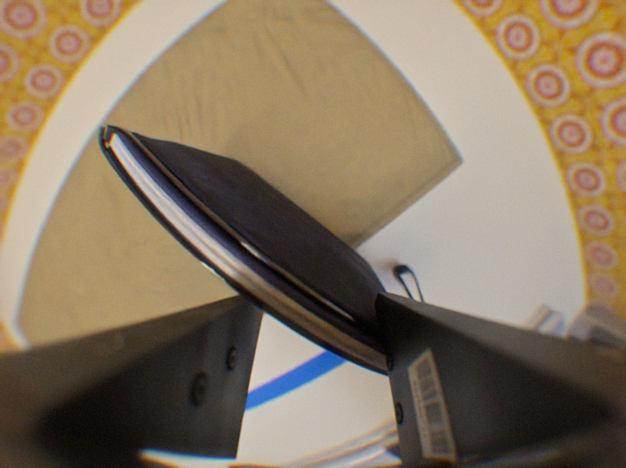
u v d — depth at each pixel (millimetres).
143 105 193
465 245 213
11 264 237
